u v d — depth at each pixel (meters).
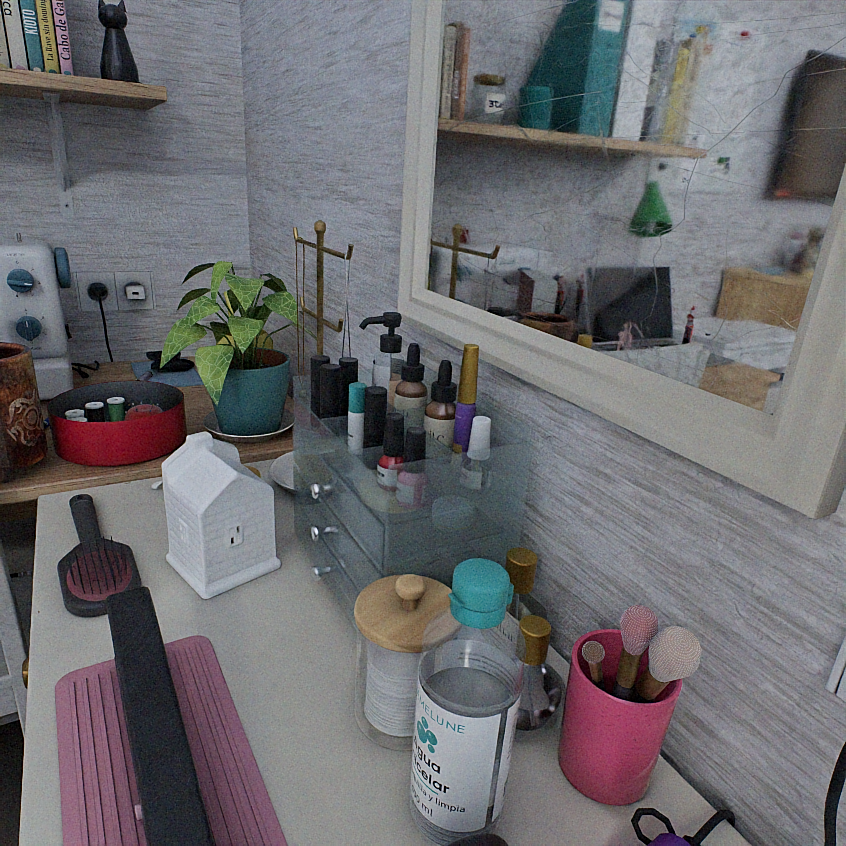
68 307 1.298
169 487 0.612
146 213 1.305
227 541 0.601
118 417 1.008
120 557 0.627
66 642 0.538
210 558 0.595
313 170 1.007
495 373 0.630
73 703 0.474
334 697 0.499
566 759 0.436
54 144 1.187
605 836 0.405
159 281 1.364
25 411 0.825
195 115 1.285
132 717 0.394
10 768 1.245
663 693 0.430
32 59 1.005
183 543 0.619
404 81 0.715
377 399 0.542
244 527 0.612
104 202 1.262
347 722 0.477
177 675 0.508
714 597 0.432
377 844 0.391
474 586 0.335
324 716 0.481
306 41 0.963
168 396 1.034
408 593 0.436
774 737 0.405
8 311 1.048
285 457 0.866
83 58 1.165
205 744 0.448
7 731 1.324
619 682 0.388
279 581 0.635
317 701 0.494
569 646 0.581
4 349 0.855
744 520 0.404
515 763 0.452
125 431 0.879
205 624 0.569
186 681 0.501
